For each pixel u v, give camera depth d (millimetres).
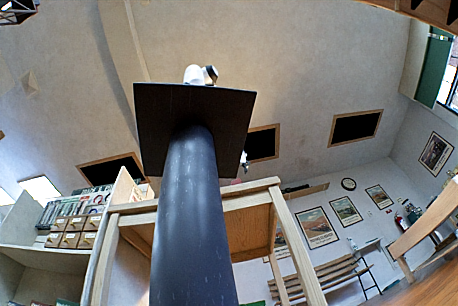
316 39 2030
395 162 3671
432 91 1891
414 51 1989
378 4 366
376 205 2937
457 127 1836
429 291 498
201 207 286
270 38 1980
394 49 2145
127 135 2477
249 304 593
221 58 2065
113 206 818
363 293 1824
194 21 1733
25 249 573
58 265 708
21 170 2351
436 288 463
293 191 3412
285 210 732
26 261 696
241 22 1818
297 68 2272
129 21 1456
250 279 2356
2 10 230
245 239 1168
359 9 1746
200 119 518
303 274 515
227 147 595
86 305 431
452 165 2035
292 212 3194
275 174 3504
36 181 2600
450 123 1976
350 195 3252
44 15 1135
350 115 2872
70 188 2890
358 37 2023
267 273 2397
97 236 675
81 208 1178
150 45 1805
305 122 2855
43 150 2257
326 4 1720
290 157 3288
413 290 733
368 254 2271
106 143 2481
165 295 173
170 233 243
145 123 493
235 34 1902
